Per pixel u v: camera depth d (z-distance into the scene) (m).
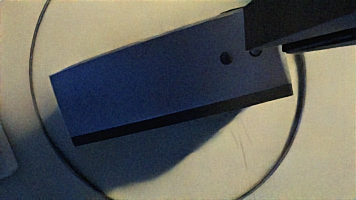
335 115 0.203
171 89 0.160
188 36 0.152
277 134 0.217
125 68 0.164
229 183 0.234
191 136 0.234
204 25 0.149
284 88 0.146
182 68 0.156
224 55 0.156
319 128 0.208
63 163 0.268
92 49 0.239
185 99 0.159
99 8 0.231
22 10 0.249
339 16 0.060
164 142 0.241
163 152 0.243
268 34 0.092
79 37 0.240
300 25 0.075
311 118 0.208
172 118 0.164
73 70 0.173
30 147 0.278
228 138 0.227
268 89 0.148
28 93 0.265
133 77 0.164
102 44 0.236
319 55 0.198
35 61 0.256
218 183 0.237
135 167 0.252
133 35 0.229
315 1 0.068
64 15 0.240
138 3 0.222
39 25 0.246
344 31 0.084
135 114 0.168
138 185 0.256
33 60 0.256
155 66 0.160
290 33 0.080
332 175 0.212
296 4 0.076
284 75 0.144
